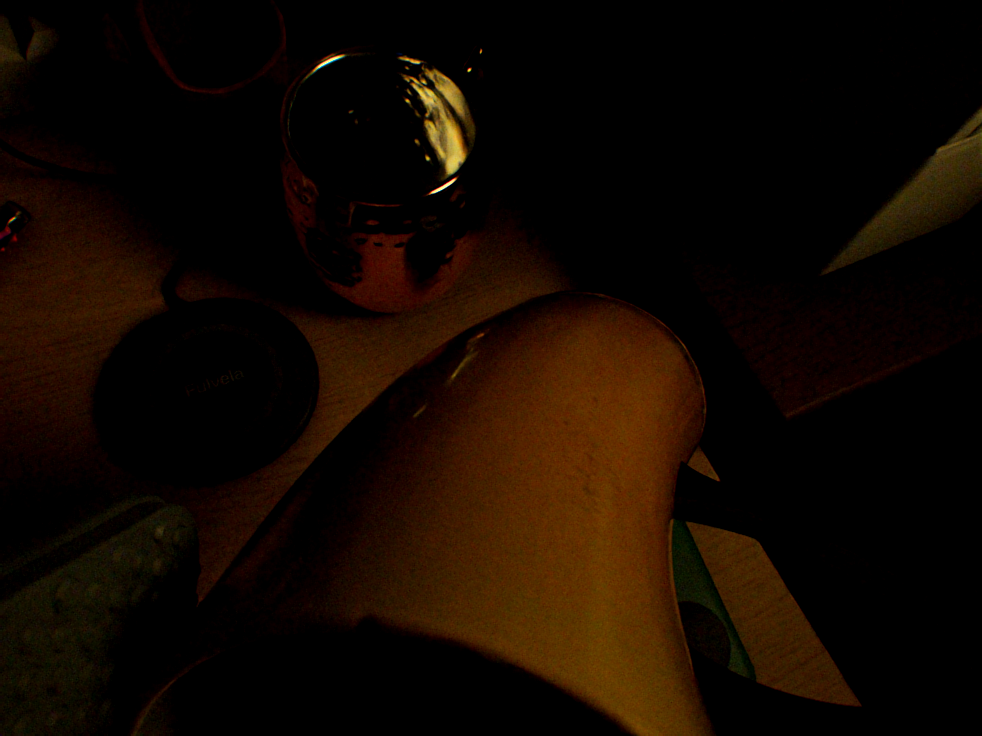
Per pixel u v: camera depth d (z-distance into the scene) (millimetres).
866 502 1160
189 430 330
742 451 451
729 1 321
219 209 392
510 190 417
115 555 79
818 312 335
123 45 357
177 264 376
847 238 308
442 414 118
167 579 92
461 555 80
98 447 333
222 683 115
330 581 76
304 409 340
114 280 369
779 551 1113
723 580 335
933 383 610
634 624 83
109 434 336
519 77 439
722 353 332
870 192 288
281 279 378
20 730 68
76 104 409
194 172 401
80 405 340
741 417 351
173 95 333
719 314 330
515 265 396
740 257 344
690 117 379
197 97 334
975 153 278
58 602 71
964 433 1228
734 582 335
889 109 270
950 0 239
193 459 325
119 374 338
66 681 73
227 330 353
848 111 285
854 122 284
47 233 376
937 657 1072
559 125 414
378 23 461
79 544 77
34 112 403
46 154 396
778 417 313
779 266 344
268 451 330
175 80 325
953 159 273
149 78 326
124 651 84
